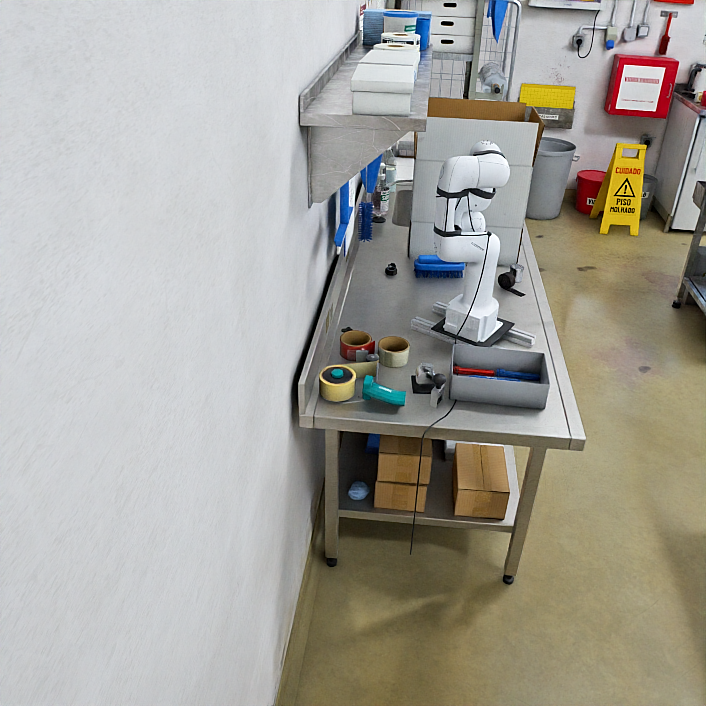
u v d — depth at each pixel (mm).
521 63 4842
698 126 4406
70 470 549
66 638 559
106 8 540
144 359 689
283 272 1381
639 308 3814
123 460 655
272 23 1106
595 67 4797
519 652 1952
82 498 574
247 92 992
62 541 543
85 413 568
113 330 611
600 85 4859
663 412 2974
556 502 2484
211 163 854
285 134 1287
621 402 3032
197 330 854
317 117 1398
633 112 4776
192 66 753
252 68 1008
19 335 461
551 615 2063
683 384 3167
